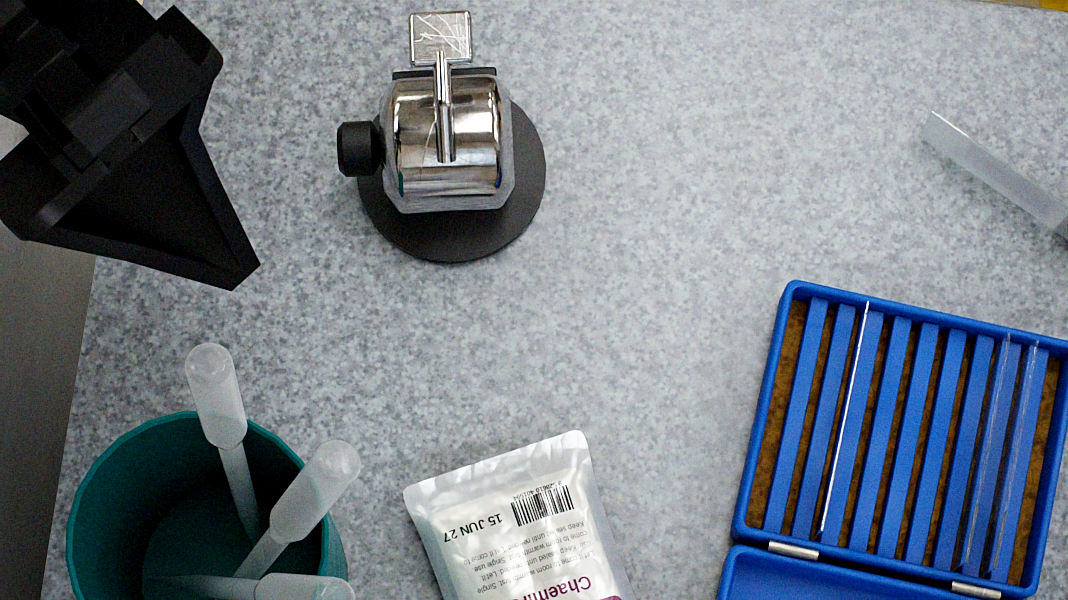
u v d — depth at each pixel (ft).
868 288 2.415
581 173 2.446
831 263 2.422
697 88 2.469
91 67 1.587
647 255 2.424
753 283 2.417
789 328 2.387
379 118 2.293
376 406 2.384
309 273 2.418
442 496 2.314
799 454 2.355
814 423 2.333
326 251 2.424
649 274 2.419
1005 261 2.423
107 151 1.505
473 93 2.282
